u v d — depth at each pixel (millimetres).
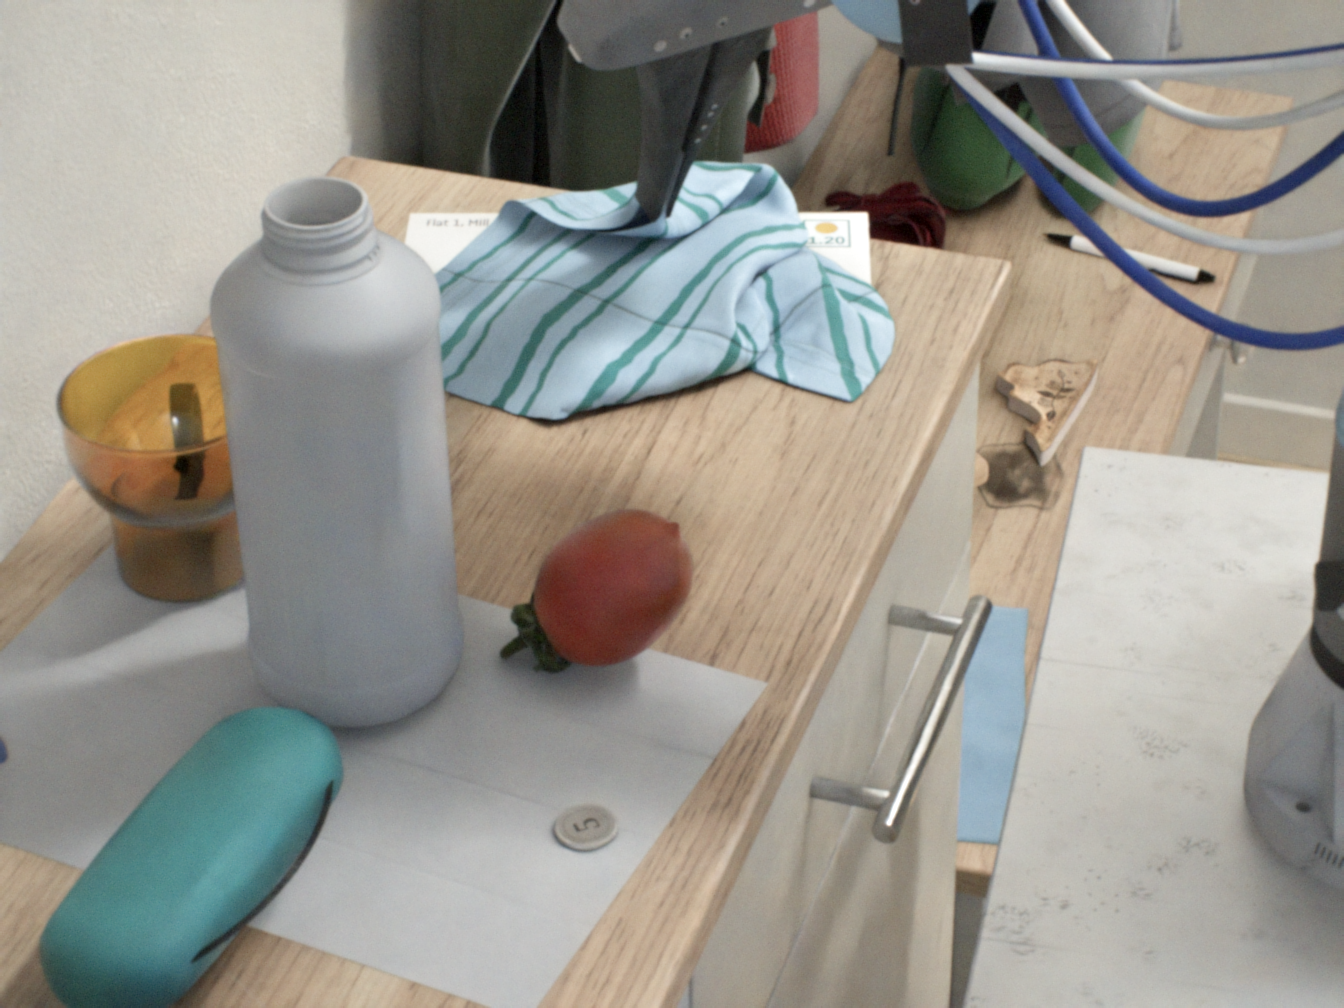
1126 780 1346
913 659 1565
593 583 1264
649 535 1268
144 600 1353
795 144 2610
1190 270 2426
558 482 1419
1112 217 2510
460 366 1490
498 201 1619
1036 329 2380
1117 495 1512
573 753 1268
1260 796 1310
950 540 1603
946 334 1511
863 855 1531
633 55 1373
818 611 1340
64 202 1412
